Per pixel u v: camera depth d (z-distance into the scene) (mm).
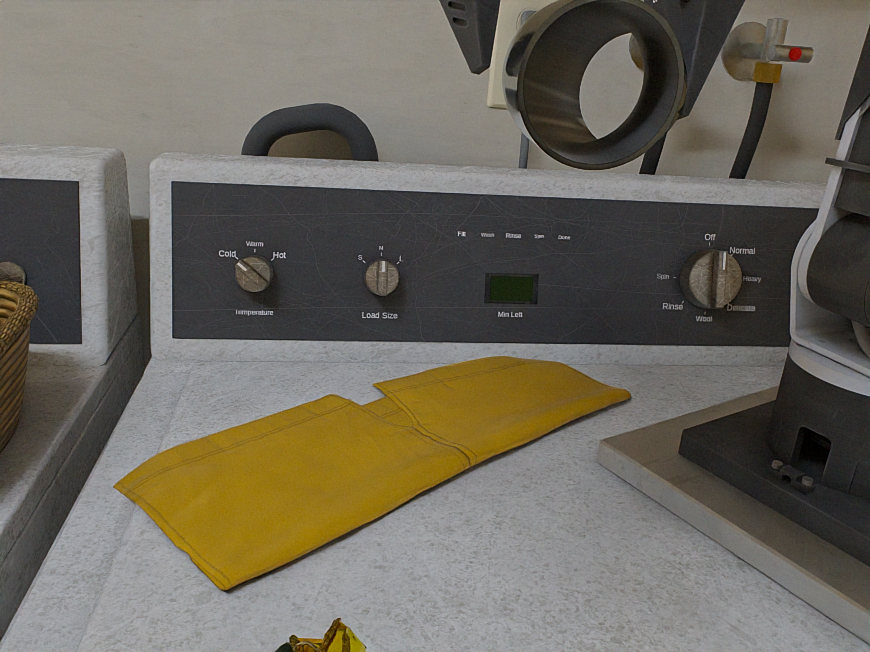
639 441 501
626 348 728
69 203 628
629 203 710
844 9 794
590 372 641
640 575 402
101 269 640
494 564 402
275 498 436
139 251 793
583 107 797
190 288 663
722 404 561
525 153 780
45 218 626
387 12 739
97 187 632
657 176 748
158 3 711
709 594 391
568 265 709
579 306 715
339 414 534
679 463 478
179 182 652
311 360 687
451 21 208
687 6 233
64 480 545
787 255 738
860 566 394
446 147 794
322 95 759
